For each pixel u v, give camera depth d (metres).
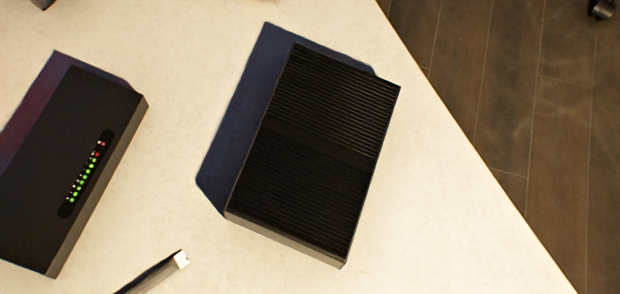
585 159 1.435
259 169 0.454
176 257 0.457
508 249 0.494
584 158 1.436
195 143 0.496
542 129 1.453
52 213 0.439
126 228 0.464
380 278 0.472
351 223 0.447
